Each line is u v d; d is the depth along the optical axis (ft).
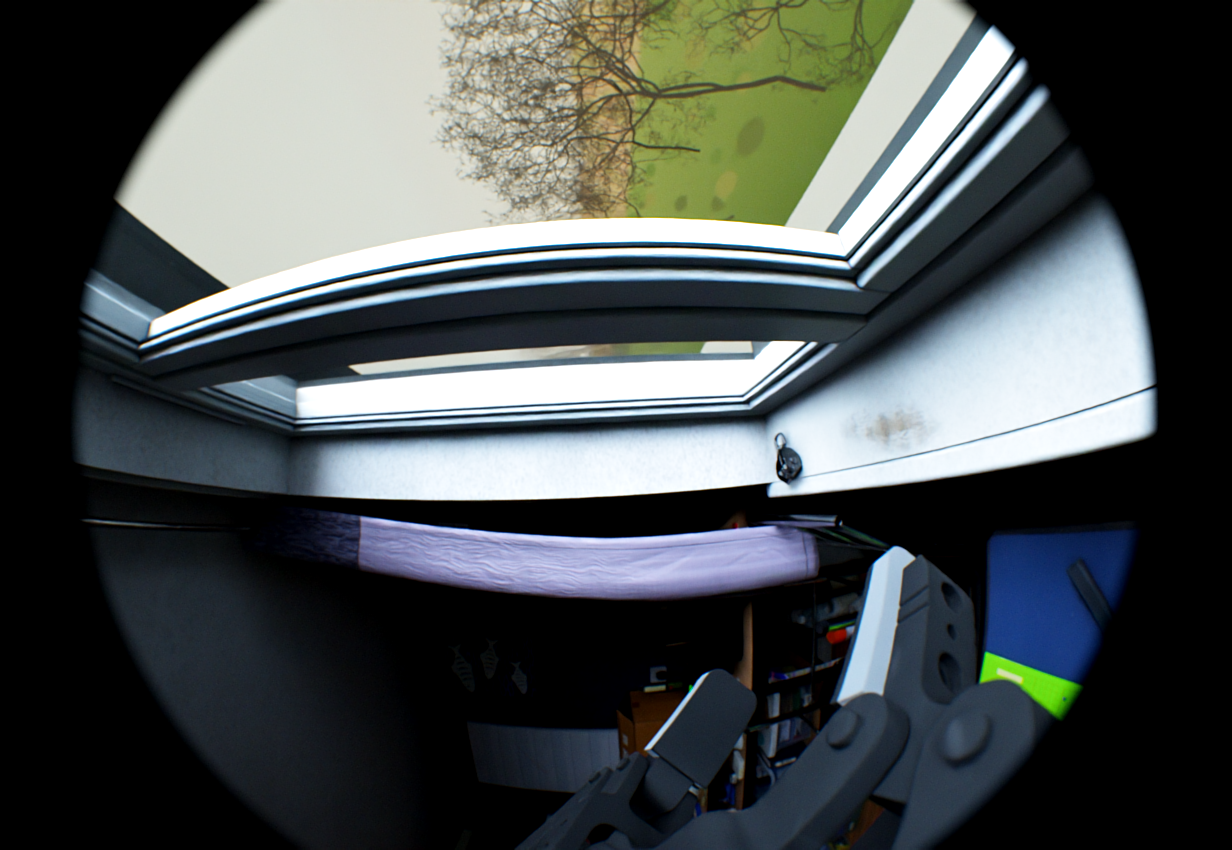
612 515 5.111
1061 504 1.617
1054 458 0.570
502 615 5.695
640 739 3.995
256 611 2.456
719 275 0.985
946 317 0.962
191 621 1.630
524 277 0.965
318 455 2.469
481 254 0.912
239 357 1.081
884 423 1.358
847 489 1.649
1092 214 0.340
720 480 2.531
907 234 0.735
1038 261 0.554
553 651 5.575
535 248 0.919
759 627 2.837
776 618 5.069
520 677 5.340
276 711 2.205
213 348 0.962
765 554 2.277
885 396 1.346
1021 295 0.639
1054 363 0.558
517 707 5.275
